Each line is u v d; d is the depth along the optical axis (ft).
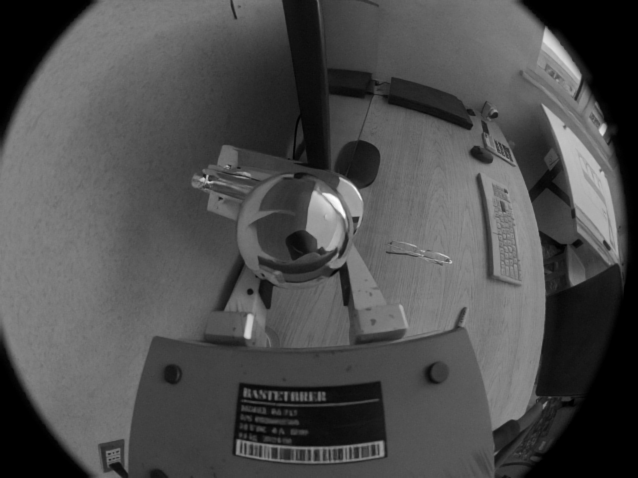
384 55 2.234
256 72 0.978
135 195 0.601
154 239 0.753
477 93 1.969
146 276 0.740
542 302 0.918
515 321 0.942
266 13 0.725
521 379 0.698
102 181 0.439
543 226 3.066
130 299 0.657
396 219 1.446
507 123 2.016
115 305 0.574
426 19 1.321
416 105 2.025
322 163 0.698
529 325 0.882
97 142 0.365
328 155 0.667
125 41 0.237
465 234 1.324
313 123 0.552
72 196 0.332
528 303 0.965
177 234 0.888
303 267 0.231
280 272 0.237
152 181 0.662
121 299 0.607
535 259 1.102
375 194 1.562
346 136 0.879
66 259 0.340
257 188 0.231
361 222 0.589
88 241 0.430
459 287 1.162
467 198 1.465
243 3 0.541
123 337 0.611
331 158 0.714
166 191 0.752
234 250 1.453
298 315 1.227
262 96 1.147
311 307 1.241
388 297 1.212
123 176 0.521
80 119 0.261
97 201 0.439
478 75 1.680
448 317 1.090
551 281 2.753
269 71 1.084
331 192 0.225
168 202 0.782
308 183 0.220
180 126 0.692
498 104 1.860
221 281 1.381
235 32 0.652
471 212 1.400
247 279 0.272
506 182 1.507
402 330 0.188
